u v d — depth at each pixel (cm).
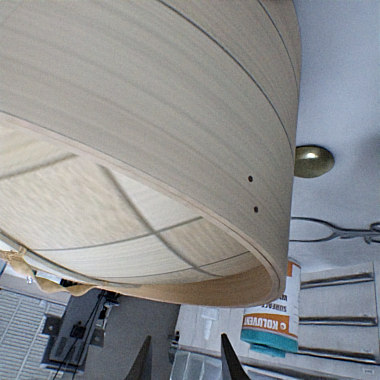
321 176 31.6
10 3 7.6
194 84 9.1
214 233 12.8
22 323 403.4
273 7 14.6
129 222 11.7
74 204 11.0
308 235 44.9
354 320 162.6
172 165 7.7
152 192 10.5
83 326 183.9
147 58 8.4
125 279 17.7
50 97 6.7
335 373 160.5
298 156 28.2
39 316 414.4
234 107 10.1
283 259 11.8
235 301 20.6
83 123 6.8
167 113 8.1
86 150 6.8
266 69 12.5
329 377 166.2
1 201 11.5
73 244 13.2
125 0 8.9
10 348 389.2
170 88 8.5
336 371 160.4
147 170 7.2
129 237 12.5
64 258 14.9
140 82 8.0
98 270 16.0
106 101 7.3
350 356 156.7
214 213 8.3
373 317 153.8
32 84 6.7
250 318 50.8
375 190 31.7
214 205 8.2
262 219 10.1
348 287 174.1
